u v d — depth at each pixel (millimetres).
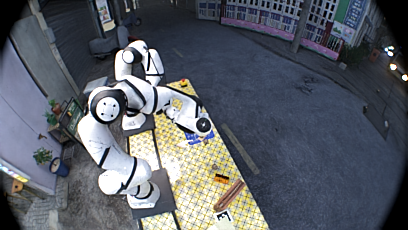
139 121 1106
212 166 876
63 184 1310
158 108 517
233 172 898
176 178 875
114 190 464
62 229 940
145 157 971
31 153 1028
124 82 411
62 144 1739
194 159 967
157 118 1217
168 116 1001
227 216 710
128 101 430
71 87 2408
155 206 726
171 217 707
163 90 531
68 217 1072
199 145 1041
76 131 1277
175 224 665
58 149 1647
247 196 785
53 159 1352
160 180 838
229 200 564
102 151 390
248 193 797
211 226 667
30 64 1125
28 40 995
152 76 777
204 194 806
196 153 998
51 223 935
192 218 707
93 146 368
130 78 425
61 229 935
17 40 762
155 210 709
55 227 919
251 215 703
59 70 1962
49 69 1633
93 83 2313
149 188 664
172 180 865
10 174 609
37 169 1061
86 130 347
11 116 769
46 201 1113
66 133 1812
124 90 409
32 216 877
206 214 723
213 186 839
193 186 841
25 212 861
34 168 1011
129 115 1037
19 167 761
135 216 673
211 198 788
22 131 937
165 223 681
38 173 1056
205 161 956
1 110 609
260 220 676
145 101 457
